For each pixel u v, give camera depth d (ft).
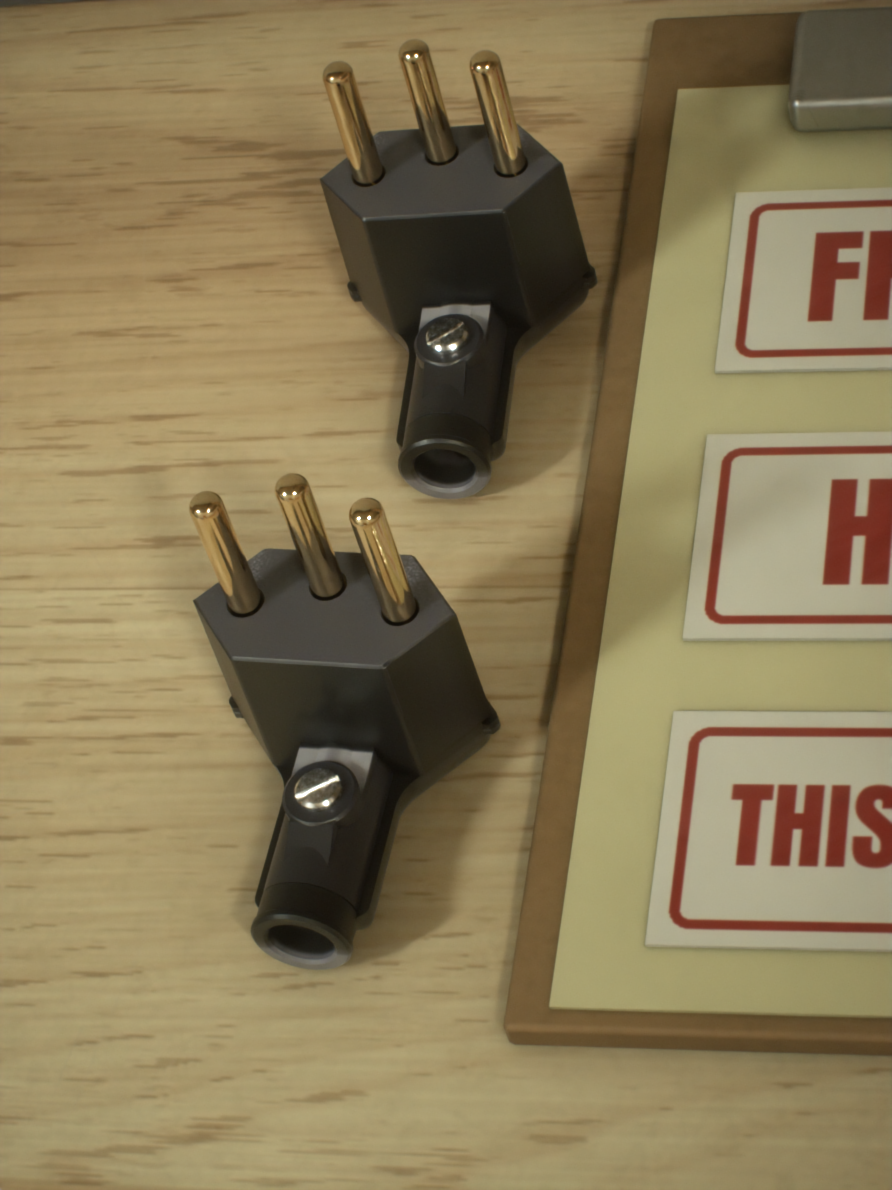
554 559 1.419
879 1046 1.217
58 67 1.711
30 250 1.623
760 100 1.550
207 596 1.308
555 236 1.450
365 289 1.494
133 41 1.711
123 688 1.426
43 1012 1.324
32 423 1.544
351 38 1.673
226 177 1.625
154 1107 1.283
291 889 1.277
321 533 1.264
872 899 1.248
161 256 1.598
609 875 1.284
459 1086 1.258
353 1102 1.264
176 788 1.383
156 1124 1.278
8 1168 1.279
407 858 1.334
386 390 1.506
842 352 1.432
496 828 1.333
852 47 1.525
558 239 1.453
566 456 1.455
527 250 1.441
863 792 1.280
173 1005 1.312
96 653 1.442
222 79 1.675
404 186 1.437
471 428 1.422
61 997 1.327
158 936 1.336
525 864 1.319
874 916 1.242
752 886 1.264
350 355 1.526
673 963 1.252
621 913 1.272
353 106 1.404
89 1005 1.321
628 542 1.392
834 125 1.517
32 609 1.467
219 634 1.294
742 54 1.576
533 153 1.432
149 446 1.517
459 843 1.333
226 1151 1.263
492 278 1.450
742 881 1.266
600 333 1.499
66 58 1.714
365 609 1.285
